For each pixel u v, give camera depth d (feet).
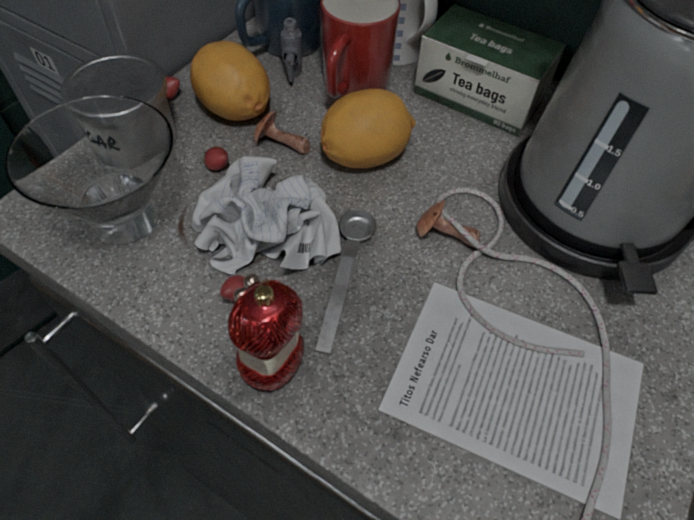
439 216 1.597
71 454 4.112
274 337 1.129
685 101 1.167
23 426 4.222
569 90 1.392
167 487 3.999
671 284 1.574
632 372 1.407
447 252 1.615
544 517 1.201
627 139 1.278
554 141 1.460
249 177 1.647
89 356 4.576
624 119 1.257
